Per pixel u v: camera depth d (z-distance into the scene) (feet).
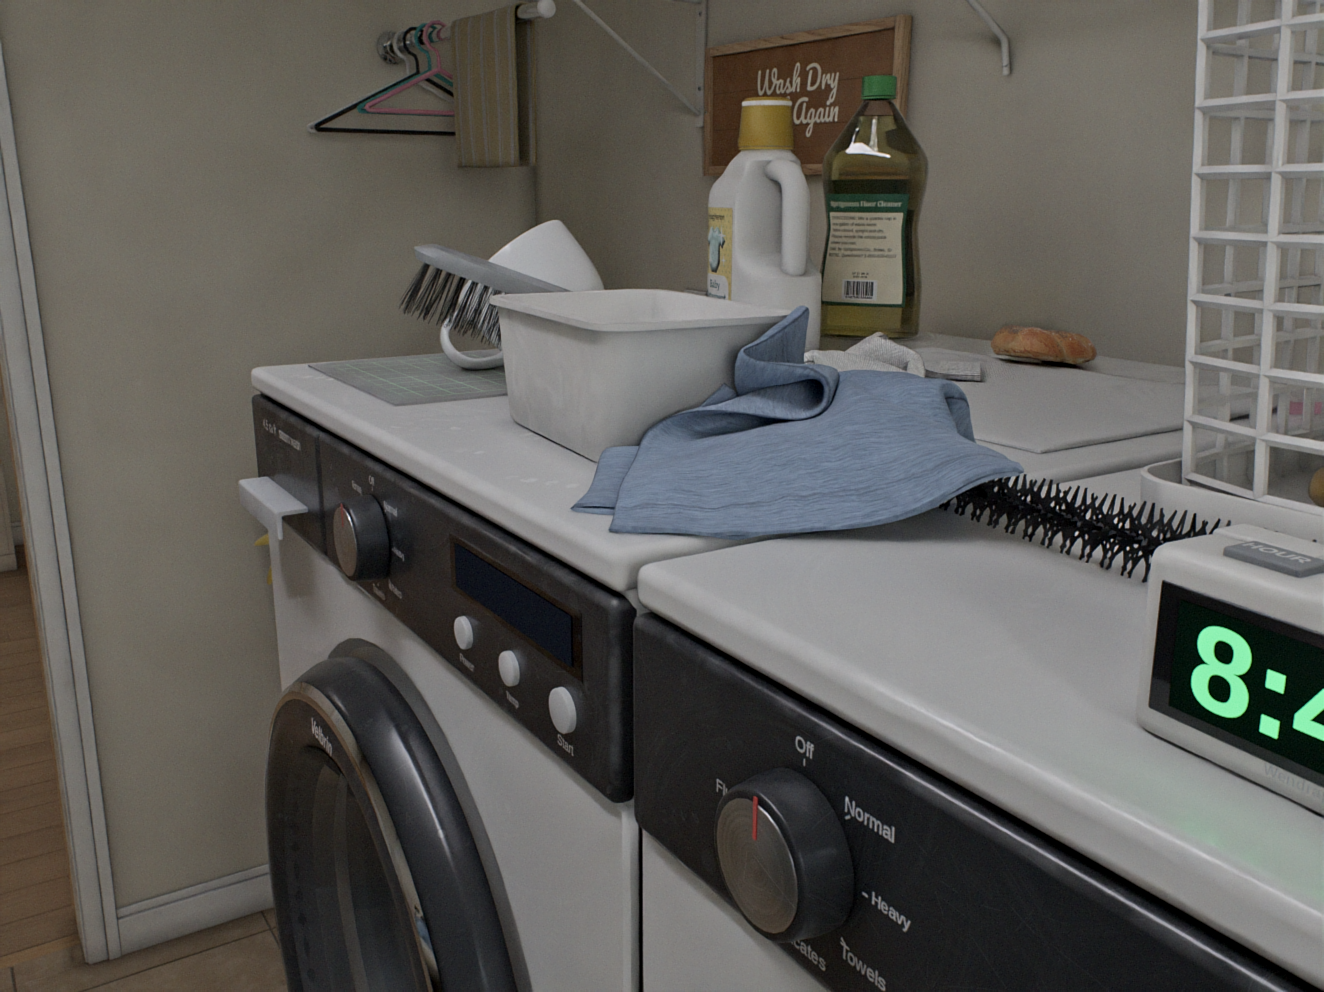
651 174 7.023
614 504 2.029
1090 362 3.754
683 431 2.288
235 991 7.520
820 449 2.002
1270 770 1.094
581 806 2.069
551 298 2.833
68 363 6.986
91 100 6.769
